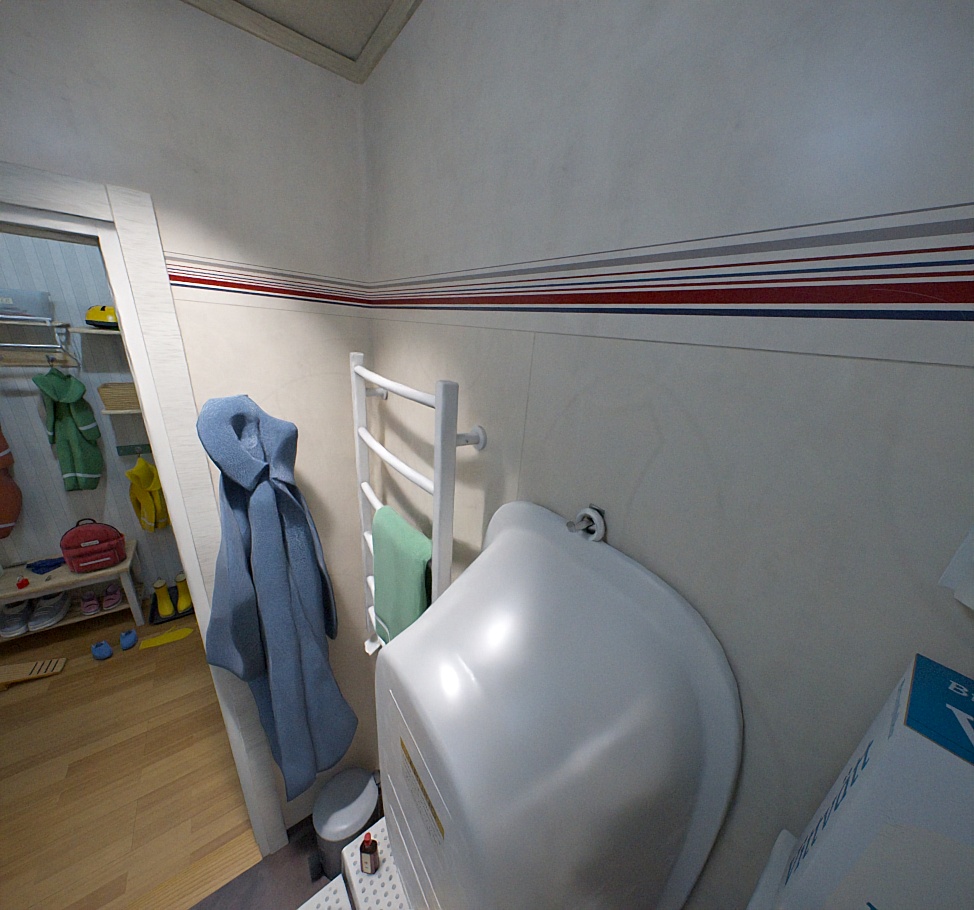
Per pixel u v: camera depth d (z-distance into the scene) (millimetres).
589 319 423
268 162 767
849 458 262
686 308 336
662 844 385
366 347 1006
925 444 232
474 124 533
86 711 1792
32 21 557
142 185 674
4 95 563
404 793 464
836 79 240
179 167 695
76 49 588
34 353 1891
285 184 795
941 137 210
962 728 189
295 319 885
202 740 1717
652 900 444
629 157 357
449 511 637
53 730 1702
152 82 644
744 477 318
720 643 357
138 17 613
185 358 779
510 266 516
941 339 221
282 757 1055
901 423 239
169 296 734
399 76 682
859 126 235
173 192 700
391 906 1111
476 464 667
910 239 225
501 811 306
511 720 348
